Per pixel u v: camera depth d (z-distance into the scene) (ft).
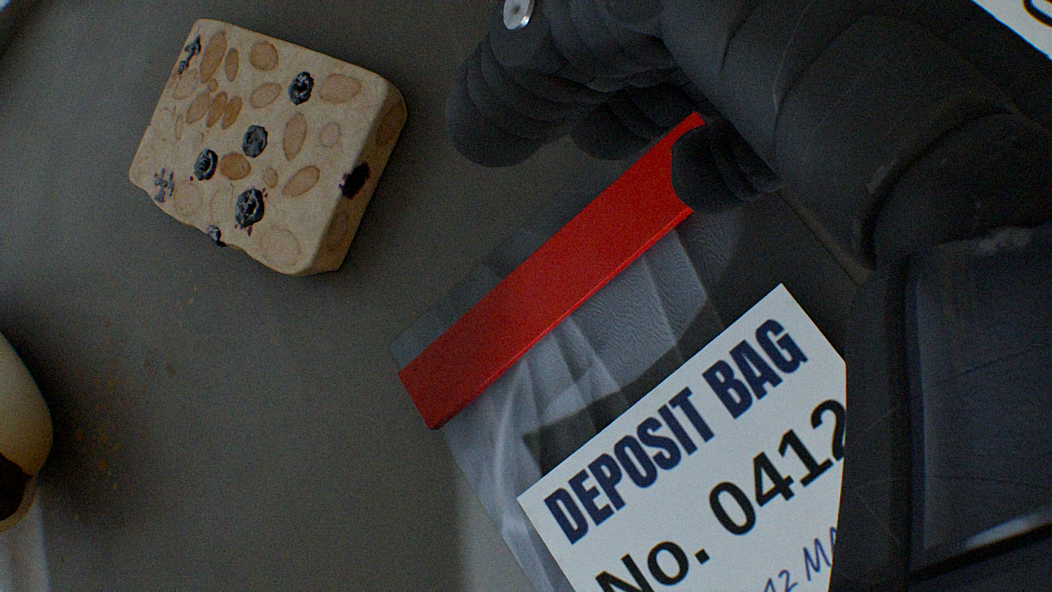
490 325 0.758
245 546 0.867
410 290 0.836
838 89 0.179
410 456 0.803
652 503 0.670
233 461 0.893
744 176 0.464
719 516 0.646
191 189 0.924
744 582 0.628
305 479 0.849
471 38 0.861
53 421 1.039
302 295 0.892
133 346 0.991
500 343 0.751
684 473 0.664
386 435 0.818
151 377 0.969
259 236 0.866
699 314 0.689
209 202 0.907
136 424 0.967
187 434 0.928
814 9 0.190
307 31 0.960
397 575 0.786
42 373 1.065
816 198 0.188
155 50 1.077
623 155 0.463
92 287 1.045
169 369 0.958
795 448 0.632
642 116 0.441
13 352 1.009
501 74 0.310
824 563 0.606
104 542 0.961
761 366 0.654
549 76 0.305
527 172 0.806
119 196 1.052
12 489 0.867
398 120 0.859
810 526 0.616
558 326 0.738
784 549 0.620
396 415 0.817
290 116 0.879
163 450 0.941
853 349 0.165
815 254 0.676
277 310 0.902
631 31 0.258
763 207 0.698
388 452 0.814
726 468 0.651
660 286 0.707
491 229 0.811
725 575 0.635
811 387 0.635
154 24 1.090
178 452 0.930
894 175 0.169
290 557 0.841
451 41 0.871
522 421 0.739
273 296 0.908
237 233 0.880
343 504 0.825
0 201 1.185
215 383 0.923
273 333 0.899
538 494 0.711
